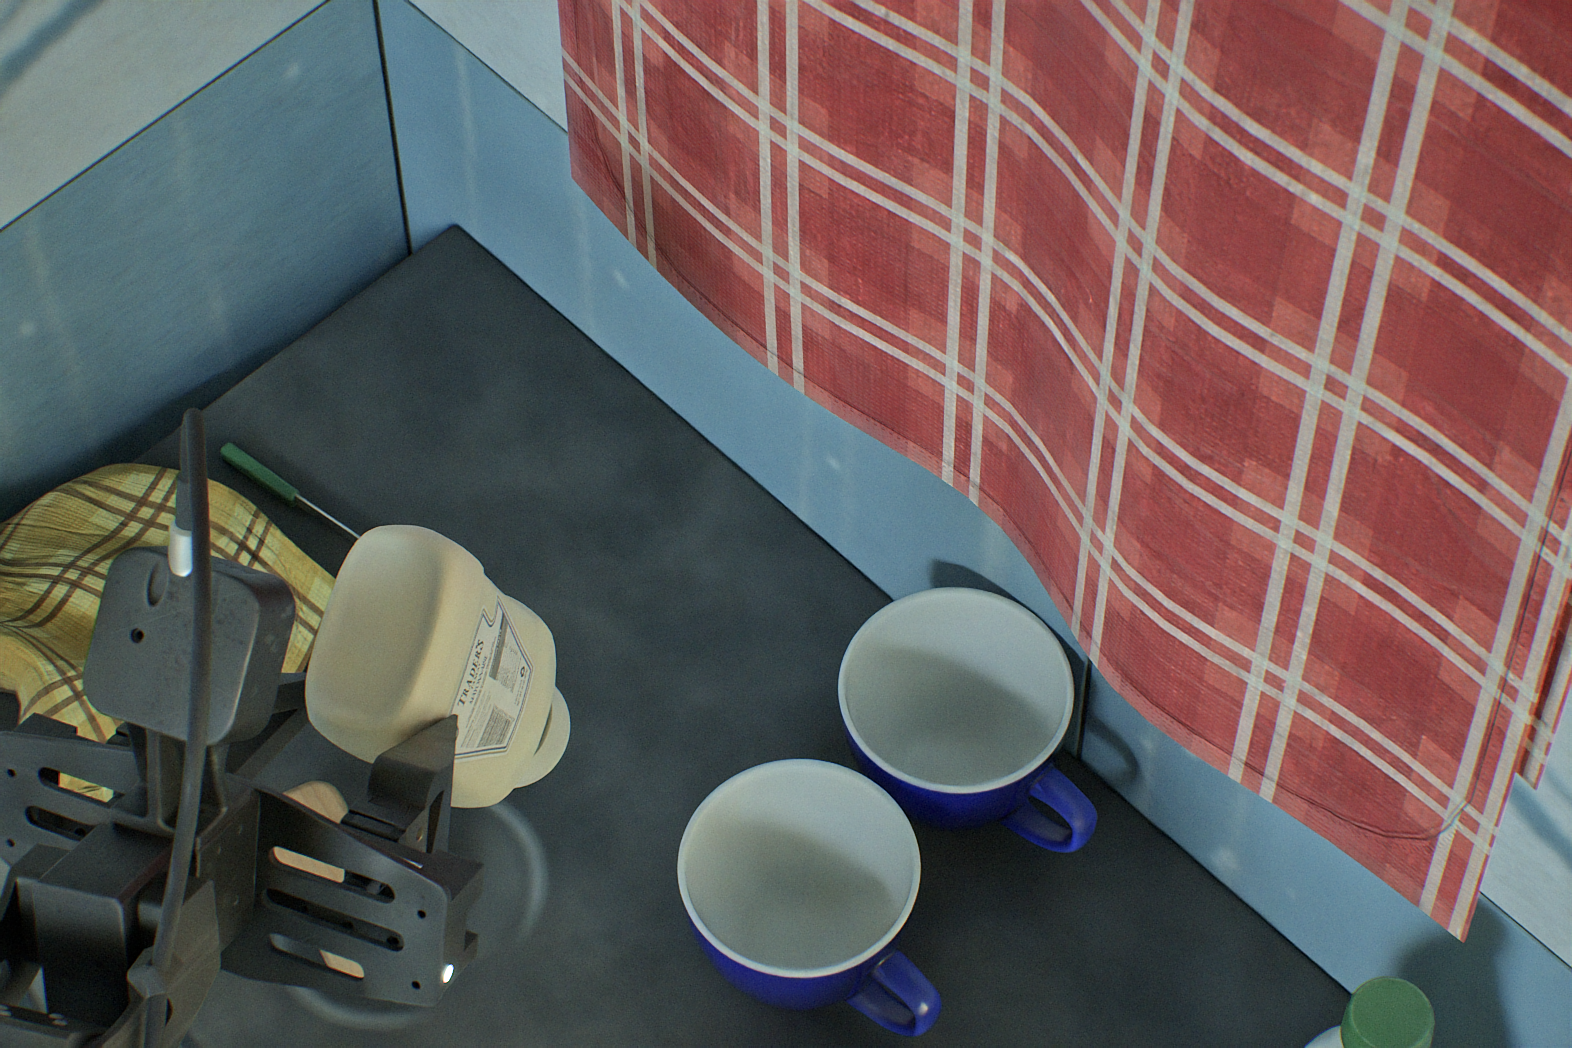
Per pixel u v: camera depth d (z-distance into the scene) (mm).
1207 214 956
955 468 1184
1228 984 1572
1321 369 968
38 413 1718
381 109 1770
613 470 1717
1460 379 930
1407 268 915
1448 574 990
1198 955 1580
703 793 1624
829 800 1554
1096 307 1037
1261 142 920
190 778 958
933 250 1103
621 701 1649
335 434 1728
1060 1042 1558
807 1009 1532
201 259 1738
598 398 1739
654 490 1710
